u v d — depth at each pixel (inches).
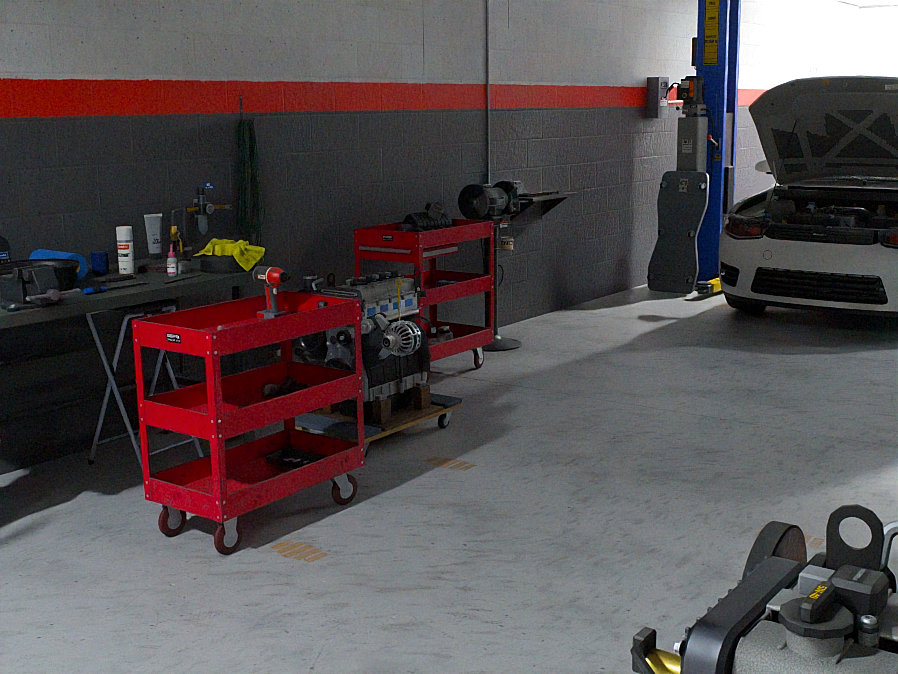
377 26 255.01
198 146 216.48
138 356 154.52
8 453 190.09
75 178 194.82
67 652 126.70
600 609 136.17
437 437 208.22
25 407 191.82
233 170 224.53
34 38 185.19
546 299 329.55
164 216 211.70
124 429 209.65
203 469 167.59
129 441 208.01
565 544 156.60
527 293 320.58
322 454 174.93
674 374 254.20
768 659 33.84
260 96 228.19
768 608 36.39
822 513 166.80
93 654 126.20
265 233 233.75
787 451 196.85
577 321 317.97
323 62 242.02
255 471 170.74
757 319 317.50
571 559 151.38
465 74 284.52
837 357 268.88
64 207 193.69
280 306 177.04
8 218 185.16
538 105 314.17
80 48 192.59
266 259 234.84
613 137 351.86
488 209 276.99
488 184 272.68
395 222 256.05
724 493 176.11
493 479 184.37
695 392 238.09
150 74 205.28
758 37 439.82
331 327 163.69
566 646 126.93
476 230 251.67
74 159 194.21
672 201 364.96
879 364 261.10
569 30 323.23
